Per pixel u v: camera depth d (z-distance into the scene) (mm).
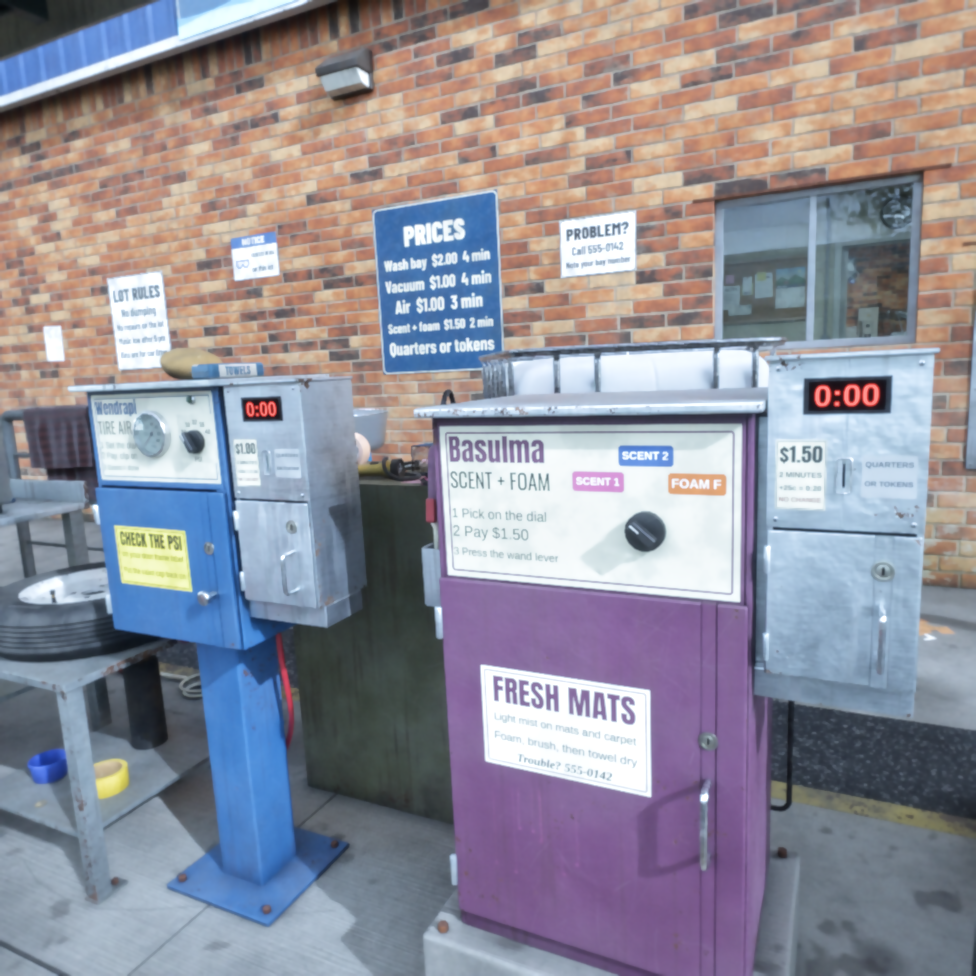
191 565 1387
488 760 1134
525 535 1053
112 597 1509
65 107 5459
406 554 1737
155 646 1707
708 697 961
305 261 4734
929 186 3200
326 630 1890
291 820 1691
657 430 943
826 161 3355
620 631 1000
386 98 4282
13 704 2634
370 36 4260
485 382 3524
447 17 4035
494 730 1120
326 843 1747
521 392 2584
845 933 1415
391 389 4609
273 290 4889
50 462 2629
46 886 1660
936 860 1604
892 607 854
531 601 1054
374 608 1808
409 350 4499
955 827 1710
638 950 1074
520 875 1145
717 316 3730
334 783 1970
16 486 2236
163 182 5157
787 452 878
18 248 5971
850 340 3483
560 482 1015
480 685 1118
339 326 4702
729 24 3435
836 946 1386
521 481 1041
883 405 824
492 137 4038
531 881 1138
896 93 3195
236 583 1358
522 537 1055
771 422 881
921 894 1507
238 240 4944
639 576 987
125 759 1919
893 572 845
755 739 1022
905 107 3190
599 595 1005
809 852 1650
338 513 1324
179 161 5059
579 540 1017
